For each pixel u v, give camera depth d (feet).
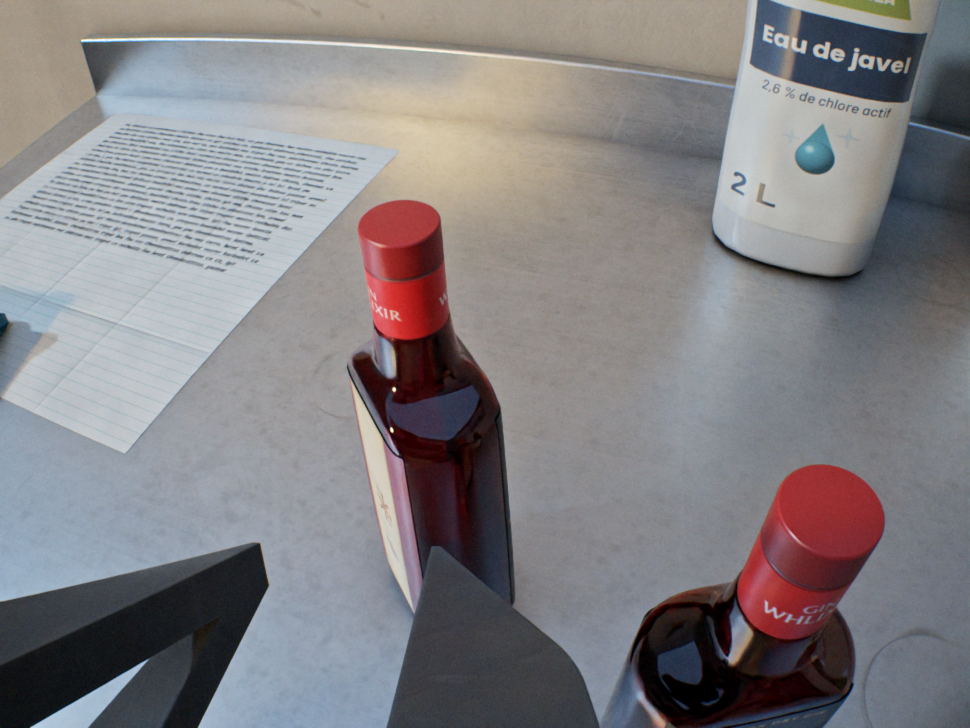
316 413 1.242
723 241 1.505
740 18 1.567
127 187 1.792
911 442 1.140
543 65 1.752
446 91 1.883
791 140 1.271
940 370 1.250
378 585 1.016
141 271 1.538
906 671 0.868
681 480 1.118
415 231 0.590
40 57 2.271
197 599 0.386
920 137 1.538
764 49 1.204
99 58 2.132
